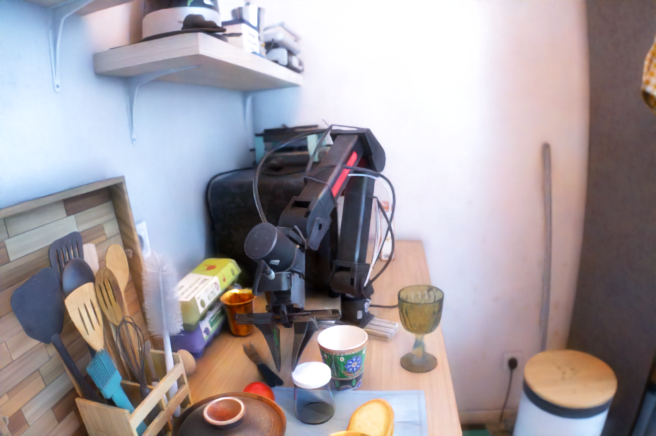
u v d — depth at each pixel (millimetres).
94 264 552
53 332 449
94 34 634
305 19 1407
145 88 814
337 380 679
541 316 1547
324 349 668
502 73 1354
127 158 759
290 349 839
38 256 507
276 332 630
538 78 1337
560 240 1463
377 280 1185
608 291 1207
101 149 678
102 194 668
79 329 466
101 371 448
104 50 667
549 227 1380
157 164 872
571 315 1527
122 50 625
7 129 463
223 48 704
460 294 1573
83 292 487
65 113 580
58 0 496
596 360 1123
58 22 526
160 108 879
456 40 1351
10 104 465
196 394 687
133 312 716
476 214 1490
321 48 1426
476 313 1583
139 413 489
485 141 1422
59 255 470
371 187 870
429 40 1365
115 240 692
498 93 1374
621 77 1064
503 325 1579
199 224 1080
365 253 870
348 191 866
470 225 1503
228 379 735
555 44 1296
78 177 617
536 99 1356
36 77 510
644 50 917
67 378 522
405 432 574
